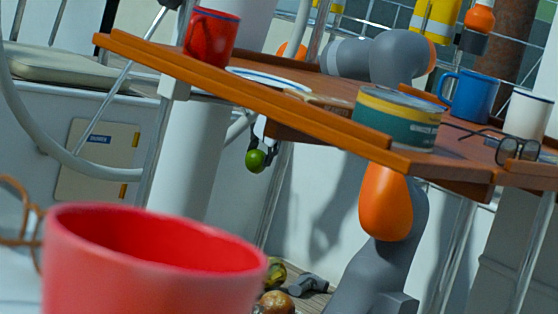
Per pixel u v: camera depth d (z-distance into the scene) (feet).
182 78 5.924
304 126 5.298
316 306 11.027
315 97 5.526
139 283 1.624
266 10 7.480
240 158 12.247
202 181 7.679
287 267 12.177
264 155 11.552
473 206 5.704
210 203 12.155
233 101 5.646
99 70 10.896
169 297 1.635
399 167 4.893
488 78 7.297
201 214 7.778
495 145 6.200
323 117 5.228
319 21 7.771
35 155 10.496
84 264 1.641
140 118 11.188
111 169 8.235
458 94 7.379
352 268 10.342
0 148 10.217
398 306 10.117
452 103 7.432
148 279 1.622
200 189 7.688
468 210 5.706
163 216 1.954
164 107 7.099
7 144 10.255
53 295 1.696
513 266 7.549
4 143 10.230
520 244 7.525
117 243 1.930
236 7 7.352
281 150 7.925
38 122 10.409
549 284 7.343
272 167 12.609
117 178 8.269
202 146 7.605
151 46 6.132
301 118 5.316
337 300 10.373
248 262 1.863
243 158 12.276
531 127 6.983
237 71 6.008
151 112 11.257
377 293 10.219
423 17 12.692
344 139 5.122
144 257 1.949
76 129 10.682
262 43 7.609
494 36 32.117
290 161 12.620
